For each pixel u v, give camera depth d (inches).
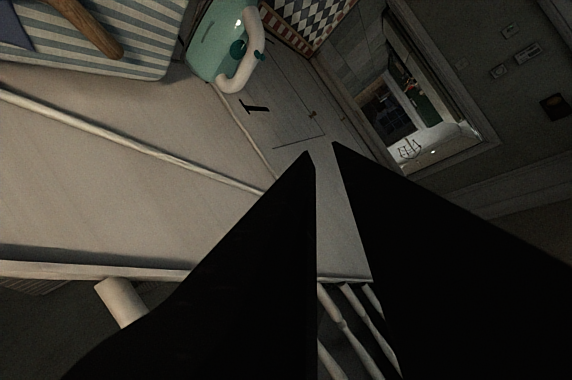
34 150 9.36
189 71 21.41
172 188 13.47
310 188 2.45
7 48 8.99
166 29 12.54
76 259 8.63
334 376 15.99
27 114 9.82
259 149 23.04
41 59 10.10
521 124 63.12
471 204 77.84
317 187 30.27
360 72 157.64
